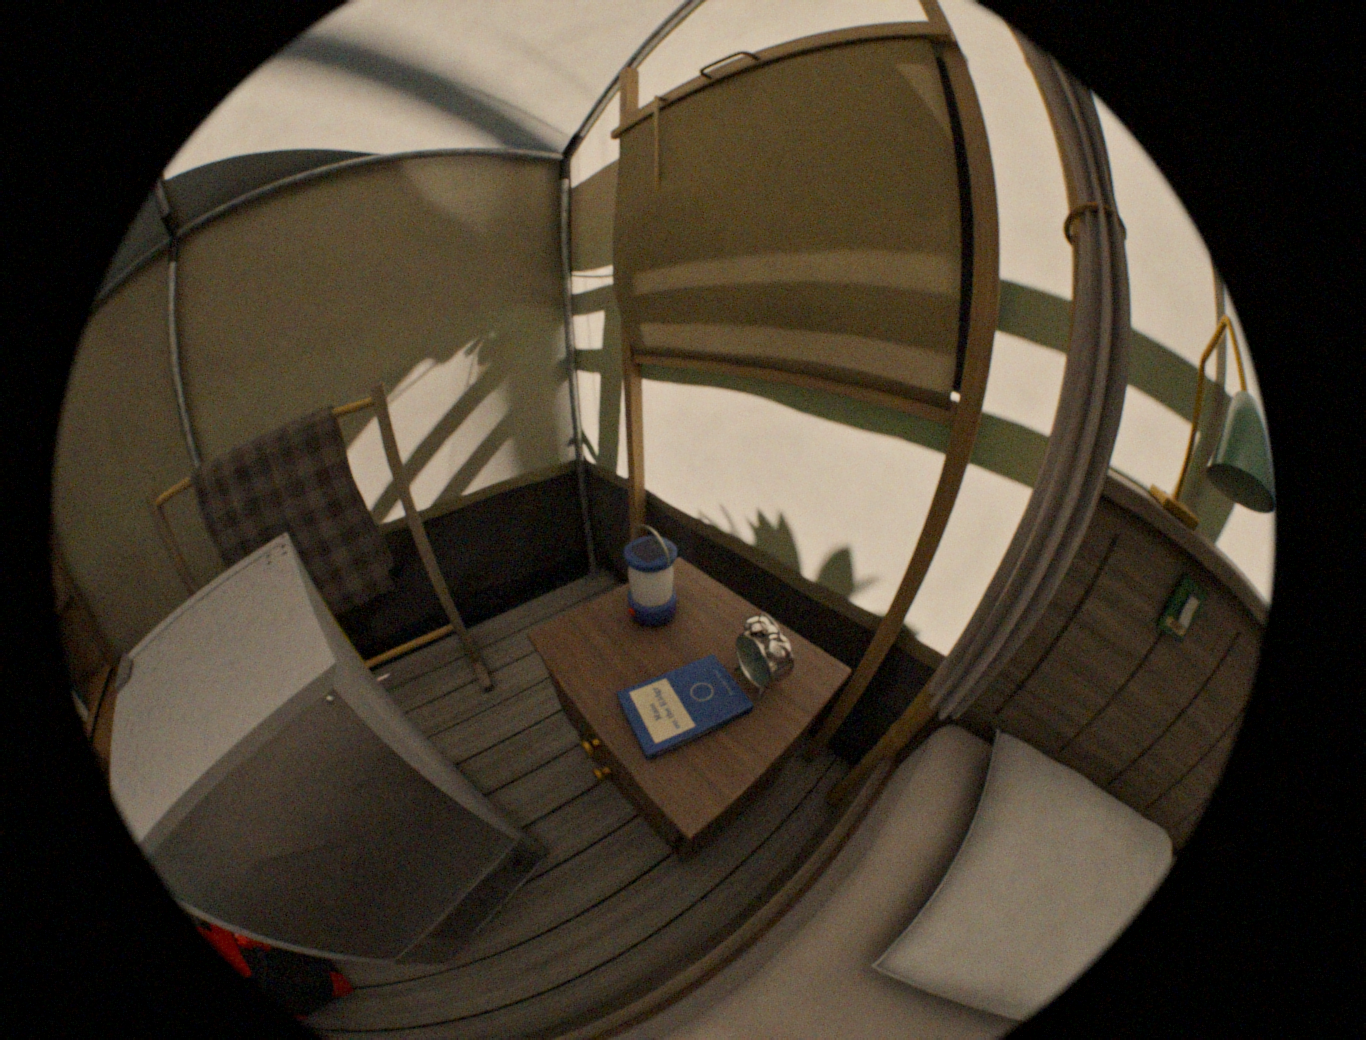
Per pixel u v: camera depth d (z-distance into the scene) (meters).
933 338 0.350
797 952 0.199
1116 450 0.216
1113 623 0.207
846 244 0.375
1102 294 0.099
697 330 0.675
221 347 0.402
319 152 0.284
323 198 0.415
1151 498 0.140
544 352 1.168
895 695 0.659
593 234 0.911
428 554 0.932
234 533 0.487
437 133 0.488
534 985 0.324
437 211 0.689
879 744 0.594
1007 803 0.218
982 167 0.173
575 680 0.565
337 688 0.225
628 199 0.617
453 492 1.146
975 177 0.192
